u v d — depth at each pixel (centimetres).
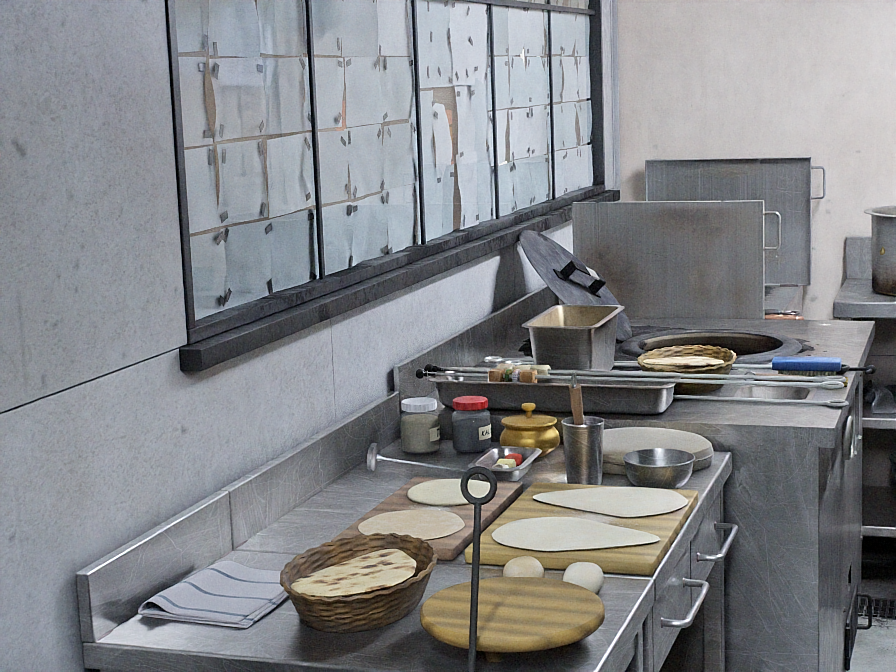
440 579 235.5
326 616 212.5
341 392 305.1
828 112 509.0
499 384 326.2
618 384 331.8
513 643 197.4
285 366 279.9
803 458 305.8
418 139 350.6
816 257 518.0
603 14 514.6
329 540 257.6
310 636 213.5
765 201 516.0
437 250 357.3
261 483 264.2
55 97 208.3
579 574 224.7
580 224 448.4
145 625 220.2
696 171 521.5
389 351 330.0
